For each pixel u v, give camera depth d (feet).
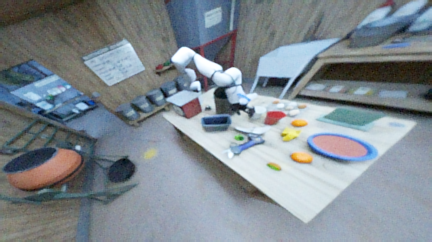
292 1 4.206
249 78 7.821
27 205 3.378
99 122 11.859
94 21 4.733
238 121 2.688
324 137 1.669
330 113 1.916
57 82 13.623
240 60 7.345
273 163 1.666
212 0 4.572
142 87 7.825
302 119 2.067
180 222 3.385
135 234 3.526
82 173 5.783
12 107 5.308
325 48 3.893
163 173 4.823
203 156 4.810
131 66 6.535
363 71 4.201
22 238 2.857
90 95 6.575
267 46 5.760
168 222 3.481
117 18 4.998
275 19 4.861
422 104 3.135
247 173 1.800
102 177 5.805
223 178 3.909
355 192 2.724
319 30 4.243
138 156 6.103
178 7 5.020
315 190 1.412
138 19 5.354
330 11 3.800
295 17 4.429
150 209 3.925
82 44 5.018
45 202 3.754
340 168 1.489
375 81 4.171
